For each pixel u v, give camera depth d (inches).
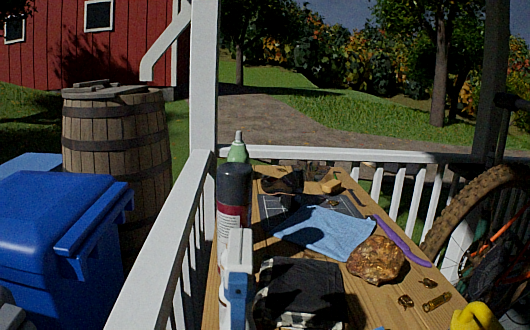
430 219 55.48
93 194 30.34
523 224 59.64
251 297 10.56
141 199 45.96
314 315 16.63
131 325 13.40
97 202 29.76
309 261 21.88
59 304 22.15
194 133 45.96
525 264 32.84
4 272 19.80
